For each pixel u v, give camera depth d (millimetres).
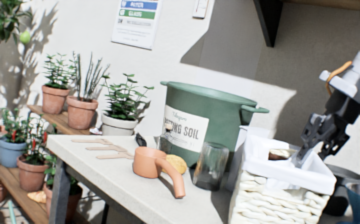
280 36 1112
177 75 1416
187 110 933
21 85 2503
